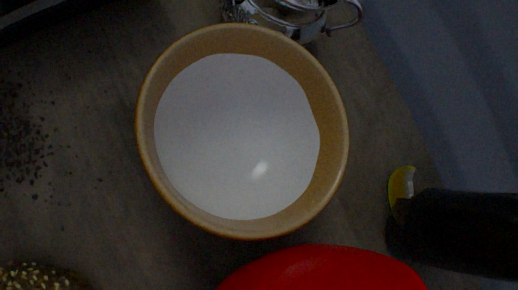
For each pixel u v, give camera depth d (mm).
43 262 168
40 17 177
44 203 177
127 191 196
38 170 179
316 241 232
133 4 225
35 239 170
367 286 115
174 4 237
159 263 193
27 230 169
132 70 215
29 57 191
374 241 248
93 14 213
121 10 221
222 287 151
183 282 195
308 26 211
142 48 220
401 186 246
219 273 204
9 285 135
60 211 179
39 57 194
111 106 205
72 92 197
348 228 243
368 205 254
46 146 185
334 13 290
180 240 201
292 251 154
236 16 208
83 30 208
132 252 189
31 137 182
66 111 194
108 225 188
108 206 190
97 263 180
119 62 213
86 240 181
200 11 243
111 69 210
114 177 196
